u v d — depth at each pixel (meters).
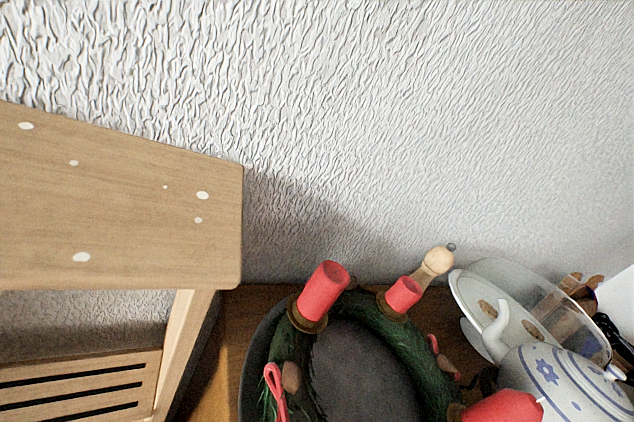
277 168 0.313
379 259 0.541
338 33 0.243
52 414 0.281
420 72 0.298
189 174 0.221
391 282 0.633
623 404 0.274
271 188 0.329
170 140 0.251
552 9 0.306
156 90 0.221
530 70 0.355
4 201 0.143
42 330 0.345
